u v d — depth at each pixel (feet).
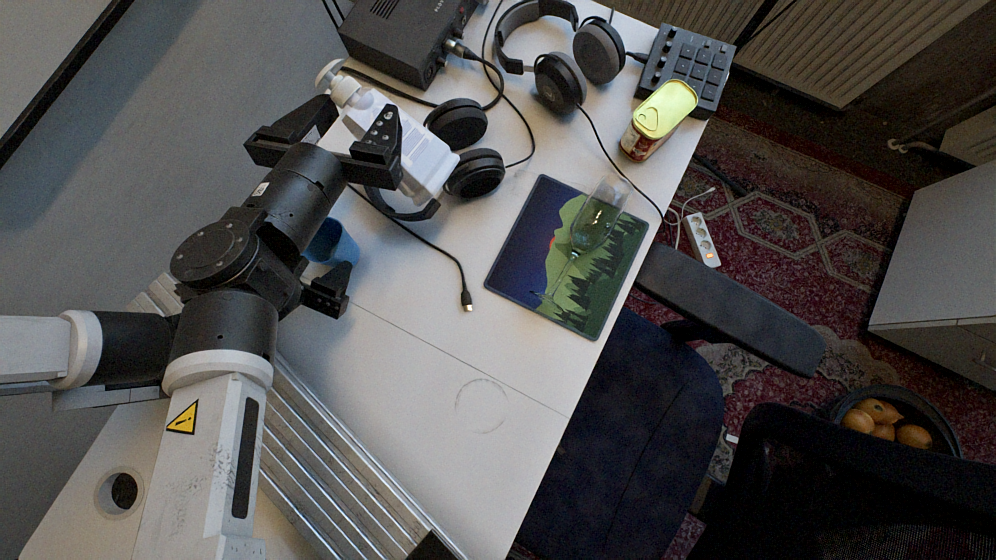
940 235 4.101
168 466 0.706
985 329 3.393
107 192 3.159
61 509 1.879
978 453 4.380
